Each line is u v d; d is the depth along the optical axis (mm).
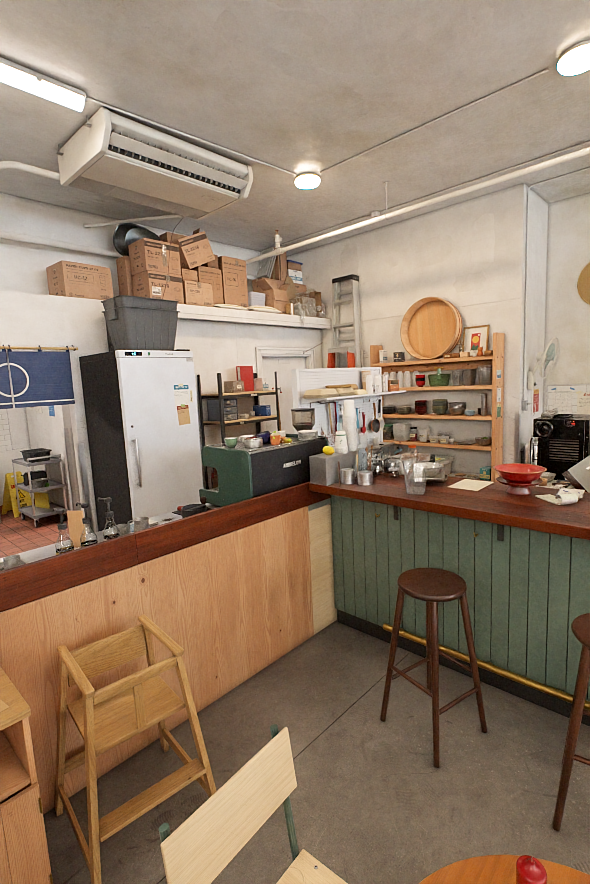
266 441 3130
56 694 1895
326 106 3095
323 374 4045
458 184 4490
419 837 1718
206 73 2708
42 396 3888
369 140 3569
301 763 2075
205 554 2405
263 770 1159
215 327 5199
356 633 3104
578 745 2100
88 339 4182
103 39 2406
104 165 3259
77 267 4186
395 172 4156
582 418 3424
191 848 985
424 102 3104
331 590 3223
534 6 2326
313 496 3019
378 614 2994
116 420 3764
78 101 2798
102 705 1784
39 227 4431
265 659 2781
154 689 1864
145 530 2155
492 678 2514
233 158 3751
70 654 1727
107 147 3052
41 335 3896
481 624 2511
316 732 2253
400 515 2779
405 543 2778
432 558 2665
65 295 4129
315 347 6467
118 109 3000
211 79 2764
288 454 2991
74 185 3563
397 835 1730
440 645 2553
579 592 2153
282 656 2886
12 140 3325
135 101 2941
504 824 1752
